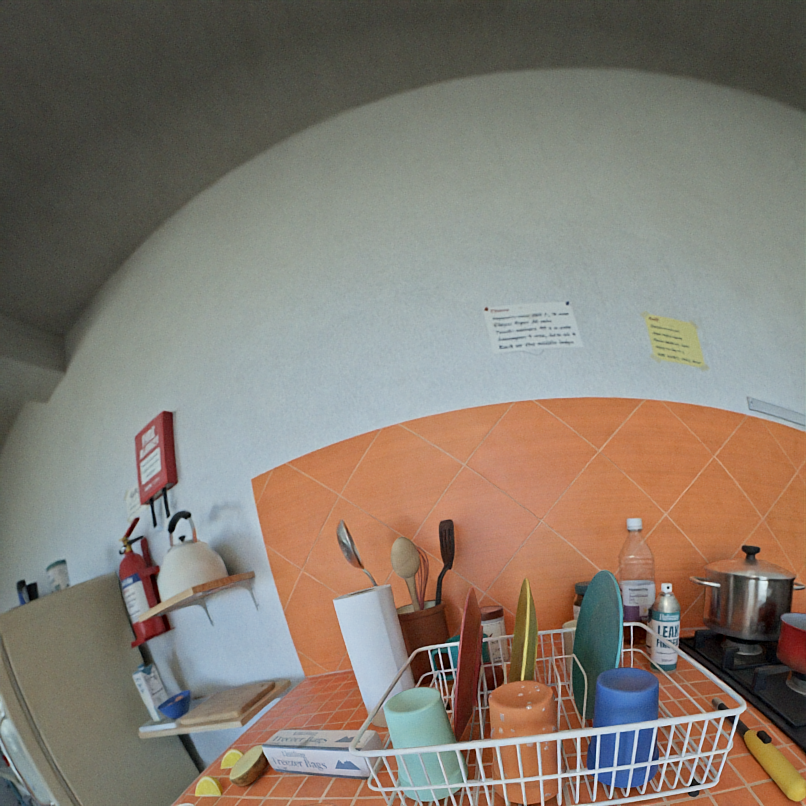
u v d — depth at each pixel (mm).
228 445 590
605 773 325
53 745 440
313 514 689
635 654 681
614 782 322
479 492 666
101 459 506
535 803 352
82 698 569
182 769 982
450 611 798
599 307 423
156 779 849
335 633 833
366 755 282
